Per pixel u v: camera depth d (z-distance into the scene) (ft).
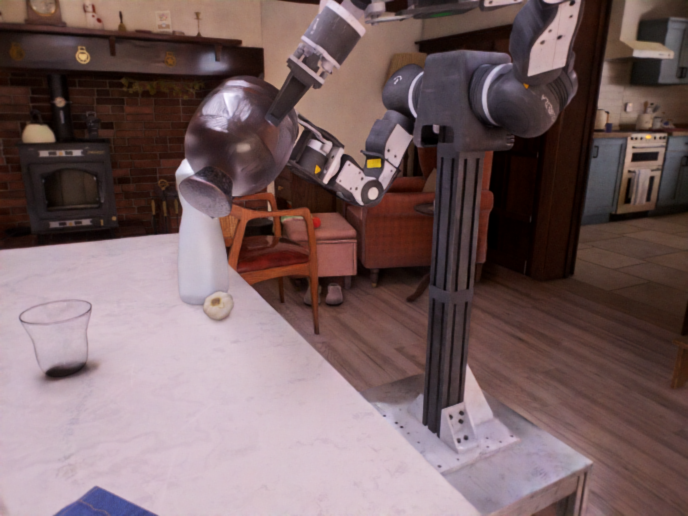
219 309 2.640
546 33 2.159
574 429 6.266
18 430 1.769
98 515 1.396
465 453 3.371
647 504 5.104
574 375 7.530
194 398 1.966
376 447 1.693
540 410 6.648
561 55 2.277
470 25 12.873
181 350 2.348
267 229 12.961
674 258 13.510
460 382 3.505
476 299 10.466
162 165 15.036
